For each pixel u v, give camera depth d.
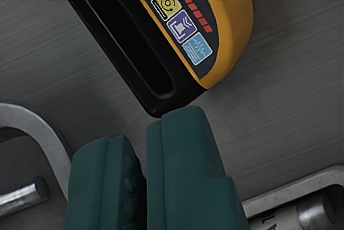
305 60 0.357
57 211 0.417
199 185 0.132
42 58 0.395
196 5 0.321
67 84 0.395
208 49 0.325
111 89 0.389
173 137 0.152
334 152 0.367
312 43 0.354
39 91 0.401
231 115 0.376
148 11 0.328
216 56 0.325
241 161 0.382
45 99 0.402
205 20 0.322
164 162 0.145
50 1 0.384
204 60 0.327
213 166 0.147
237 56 0.335
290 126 0.369
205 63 0.328
